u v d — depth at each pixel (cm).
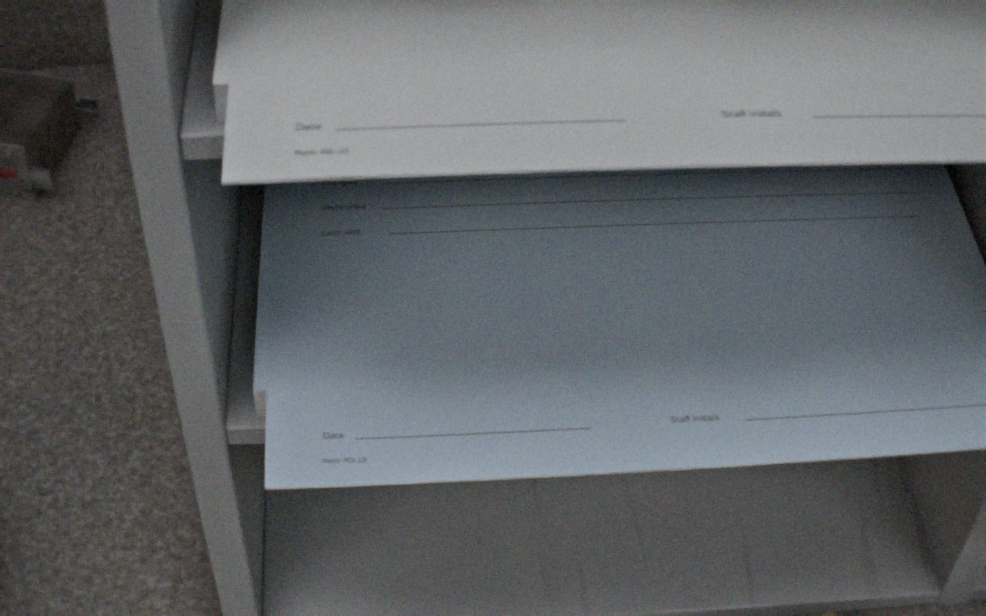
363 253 45.5
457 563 52.5
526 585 51.9
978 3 37.2
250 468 49.4
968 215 48.8
